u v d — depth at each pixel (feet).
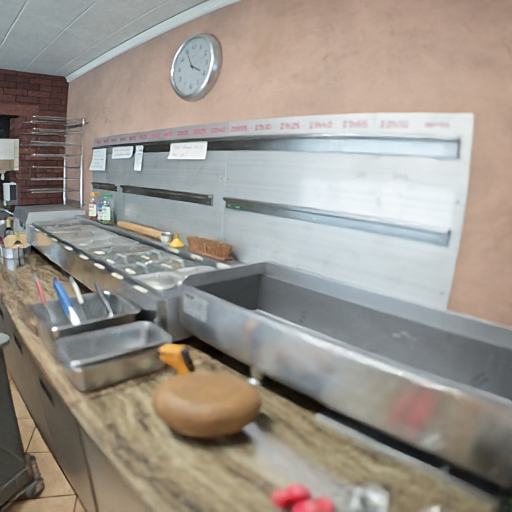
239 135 4.779
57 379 3.243
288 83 4.212
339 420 2.906
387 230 3.577
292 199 4.404
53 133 9.007
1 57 7.265
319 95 3.942
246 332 3.248
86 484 3.508
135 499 2.372
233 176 5.062
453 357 3.090
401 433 2.272
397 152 3.388
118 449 2.436
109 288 4.682
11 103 8.581
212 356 4.050
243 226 5.043
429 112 3.133
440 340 3.171
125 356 3.291
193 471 2.305
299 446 2.643
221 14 4.846
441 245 3.209
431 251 3.315
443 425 2.057
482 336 2.966
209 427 2.458
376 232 3.664
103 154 7.903
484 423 1.871
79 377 3.019
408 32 3.105
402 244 3.516
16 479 4.080
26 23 5.490
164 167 6.237
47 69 8.485
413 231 3.387
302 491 1.963
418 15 3.000
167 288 4.053
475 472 2.026
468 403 1.940
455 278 3.181
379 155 3.558
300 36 3.980
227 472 2.323
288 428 2.868
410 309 3.450
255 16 4.408
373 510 1.951
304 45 3.965
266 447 2.619
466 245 3.078
